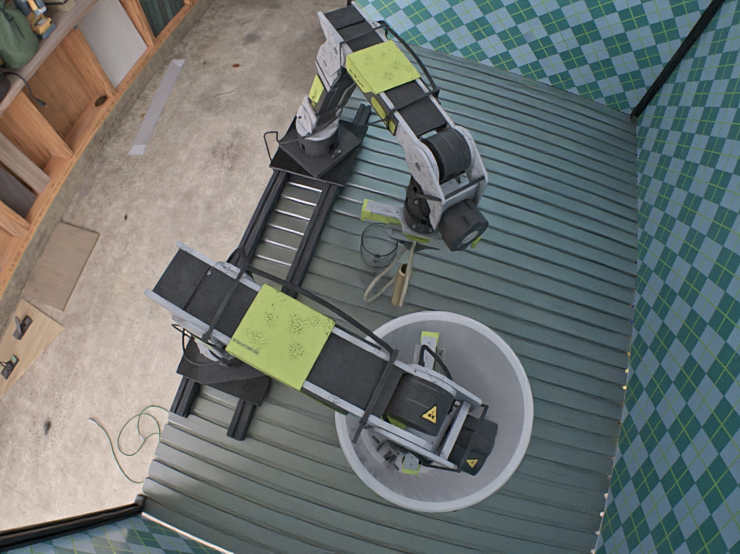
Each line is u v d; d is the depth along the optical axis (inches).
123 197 73.46
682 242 29.98
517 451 21.63
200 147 77.40
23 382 60.87
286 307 15.02
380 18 44.09
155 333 64.70
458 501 20.70
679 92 34.11
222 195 73.62
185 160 76.33
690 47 32.56
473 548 28.90
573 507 29.97
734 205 24.10
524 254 37.57
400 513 29.54
